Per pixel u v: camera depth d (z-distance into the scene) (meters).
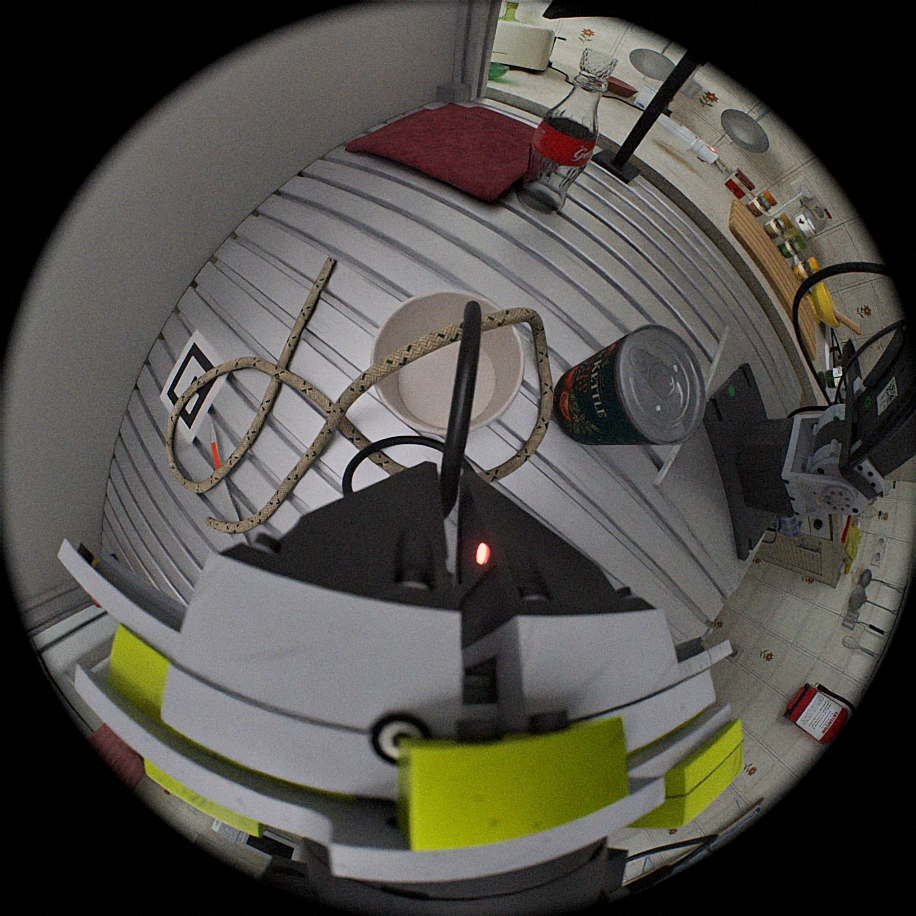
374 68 0.092
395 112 0.195
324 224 0.210
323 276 0.205
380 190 0.211
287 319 0.224
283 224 0.214
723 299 0.238
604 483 0.233
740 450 0.214
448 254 0.218
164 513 0.210
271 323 0.212
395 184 0.211
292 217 0.206
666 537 0.239
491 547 0.066
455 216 0.217
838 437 0.085
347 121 0.169
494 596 0.058
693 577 0.244
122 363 0.163
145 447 0.213
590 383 0.159
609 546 0.235
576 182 0.223
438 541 0.062
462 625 0.070
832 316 0.193
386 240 0.223
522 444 0.240
